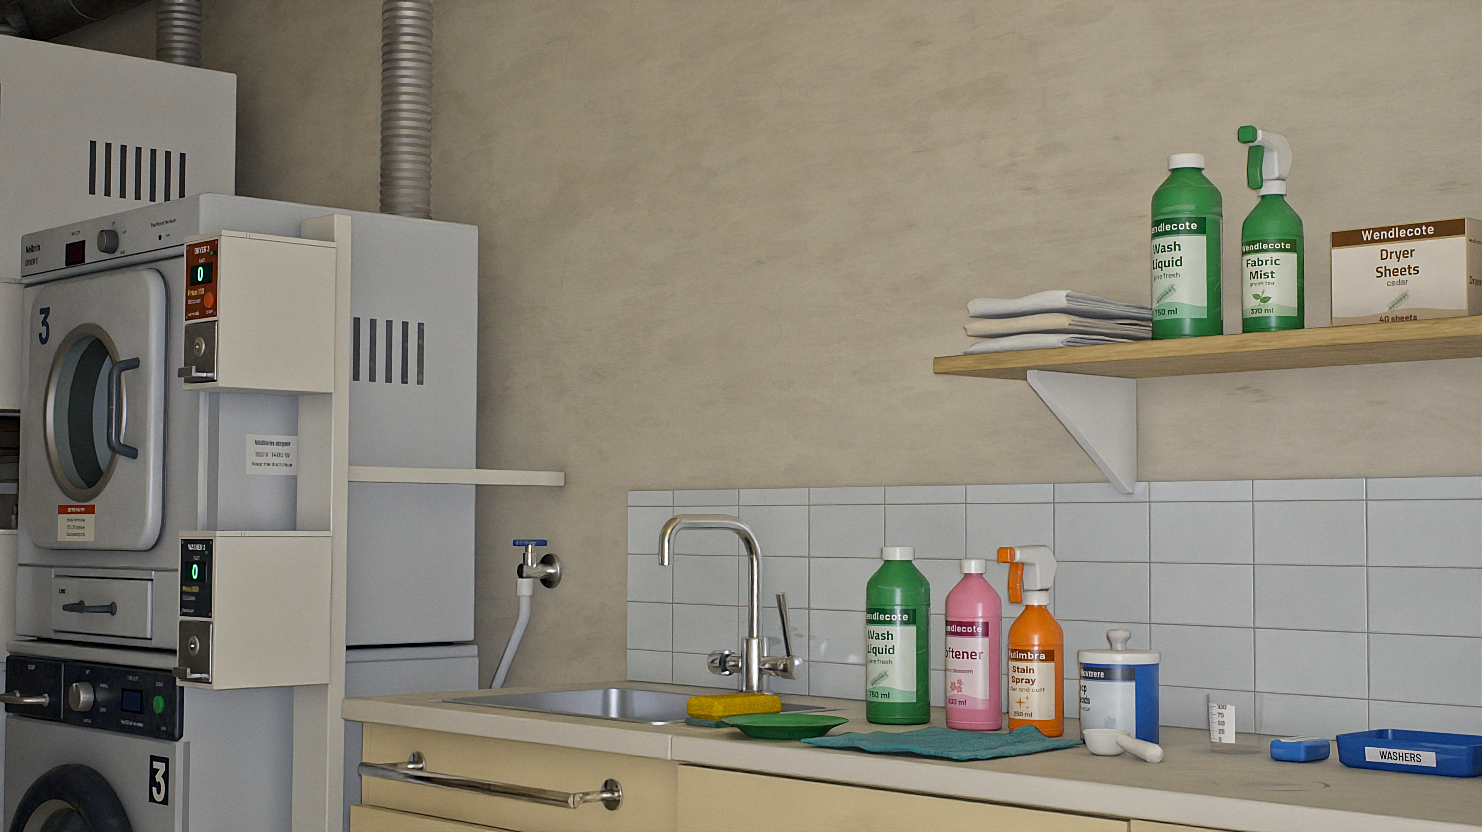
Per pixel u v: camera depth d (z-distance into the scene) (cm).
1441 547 231.4
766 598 309.8
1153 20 263.6
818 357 304.8
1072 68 272.7
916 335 290.9
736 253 318.6
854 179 300.9
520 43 361.0
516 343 358.4
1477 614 228.0
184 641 303.4
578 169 347.8
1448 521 231.0
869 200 298.5
